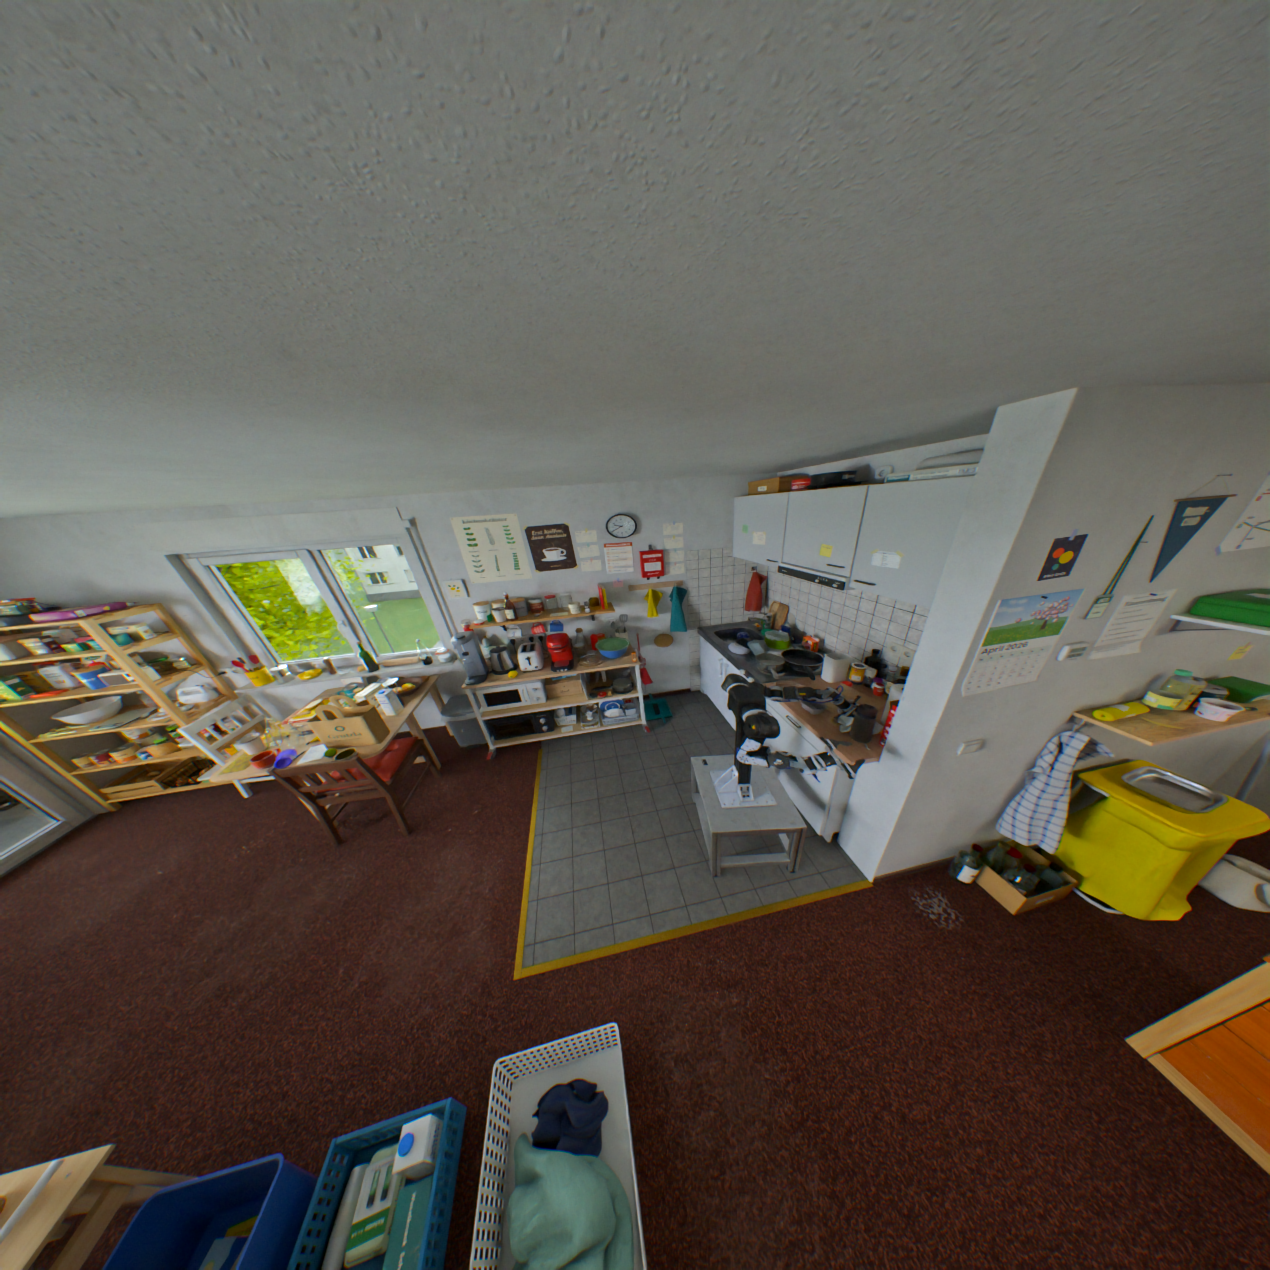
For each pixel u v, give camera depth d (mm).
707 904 1443
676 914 1415
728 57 130
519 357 366
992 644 929
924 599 1186
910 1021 1088
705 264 243
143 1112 1017
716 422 730
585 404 543
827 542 1584
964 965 1206
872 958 1241
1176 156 184
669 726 2619
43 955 1426
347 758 1608
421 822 1933
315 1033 1152
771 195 191
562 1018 1147
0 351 288
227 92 130
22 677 1869
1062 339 419
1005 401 722
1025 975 1171
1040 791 1246
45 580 1870
